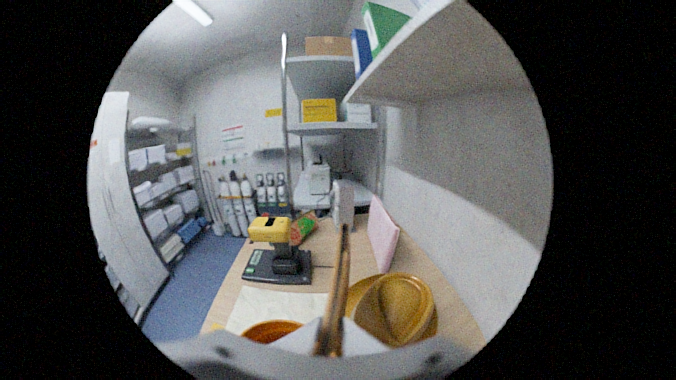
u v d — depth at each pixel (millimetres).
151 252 581
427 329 129
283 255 358
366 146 1011
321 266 395
